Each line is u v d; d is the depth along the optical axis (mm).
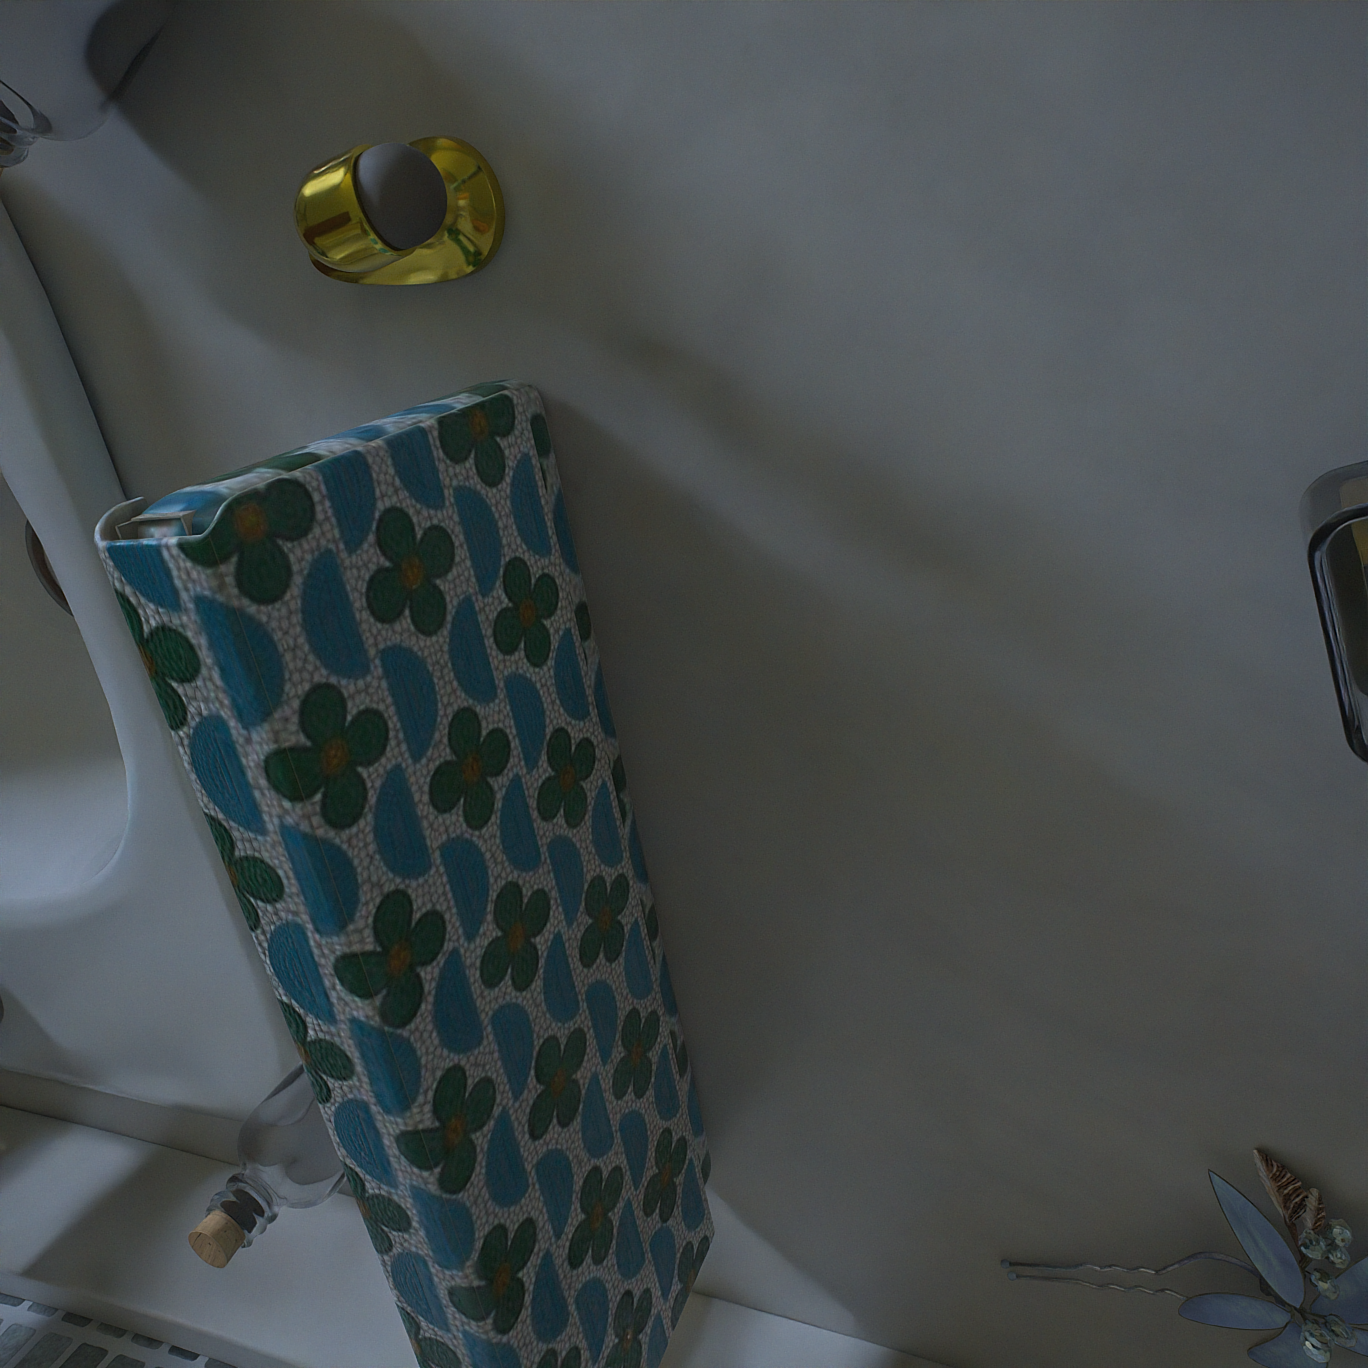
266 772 197
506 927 252
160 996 454
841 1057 343
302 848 202
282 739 193
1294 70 199
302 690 195
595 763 289
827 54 226
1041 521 249
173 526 191
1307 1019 275
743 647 294
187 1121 528
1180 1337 336
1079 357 232
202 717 198
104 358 341
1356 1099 279
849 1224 374
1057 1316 353
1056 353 233
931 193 230
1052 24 210
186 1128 531
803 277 247
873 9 220
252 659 187
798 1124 363
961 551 259
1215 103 205
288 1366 429
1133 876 277
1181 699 253
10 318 327
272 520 188
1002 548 255
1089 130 214
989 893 296
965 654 269
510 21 249
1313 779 250
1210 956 278
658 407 274
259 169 291
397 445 217
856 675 284
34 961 483
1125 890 280
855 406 254
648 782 327
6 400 340
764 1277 404
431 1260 246
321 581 199
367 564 209
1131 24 205
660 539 290
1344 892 258
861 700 286
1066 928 291
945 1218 354
